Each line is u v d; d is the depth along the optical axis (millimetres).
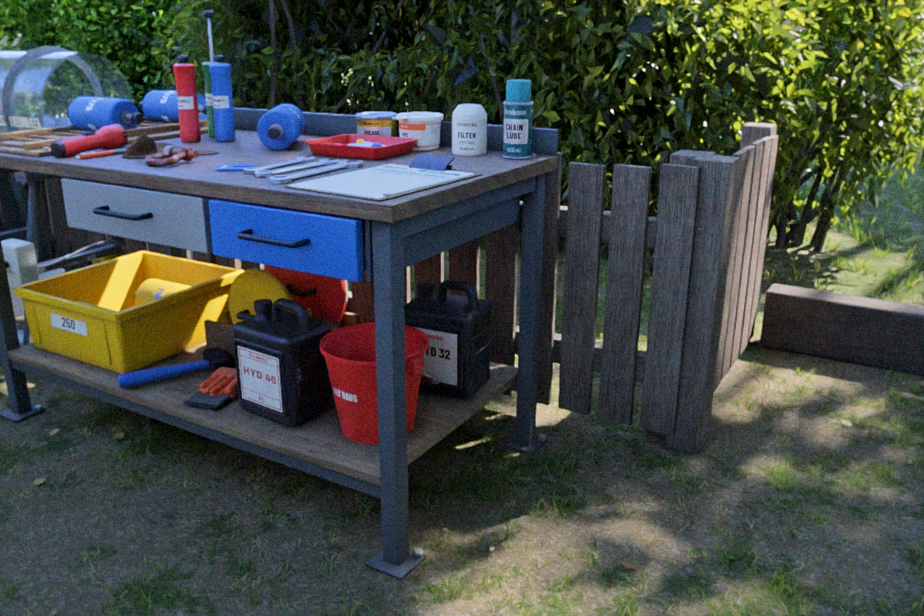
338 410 1706
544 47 3273
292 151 1931
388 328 1454
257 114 2305
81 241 3110
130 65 7586
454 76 3493
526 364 2019
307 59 3979
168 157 1785
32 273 2441
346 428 1703
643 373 2071
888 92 3173
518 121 1796
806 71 3443
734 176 1871
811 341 2672
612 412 2129
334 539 1691
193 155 1765
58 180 3084
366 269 1442
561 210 2063
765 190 2504
